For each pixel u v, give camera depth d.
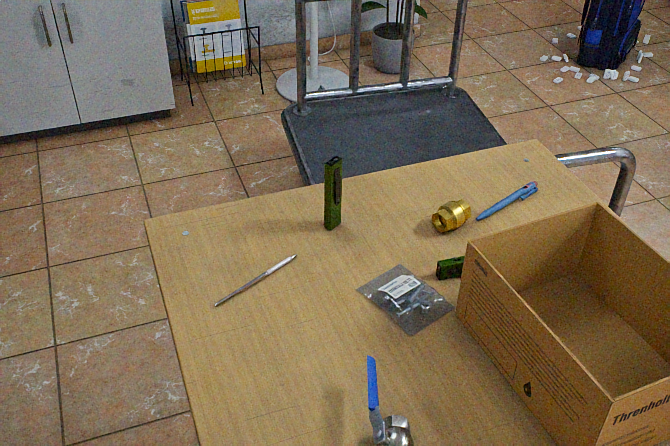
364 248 1.069
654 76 3.248
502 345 0.873
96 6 2.528
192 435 1.793
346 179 1.202
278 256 1.054
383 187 1.186
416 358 0.910
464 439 0.821
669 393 0.749
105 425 1.812
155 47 2.689
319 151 2.240
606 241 0.951
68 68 2.626
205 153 2.741
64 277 2.216
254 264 1.040
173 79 3.178
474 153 1.266
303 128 2.341
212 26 3.000
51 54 2.575
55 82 2.641
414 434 0.825
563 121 2.948
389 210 1.140
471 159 1.251
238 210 1.135
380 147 2.262
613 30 3.166
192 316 0.961
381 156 2.224
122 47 2.647
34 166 2.660
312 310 0.972
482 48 3.451
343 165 2.184
